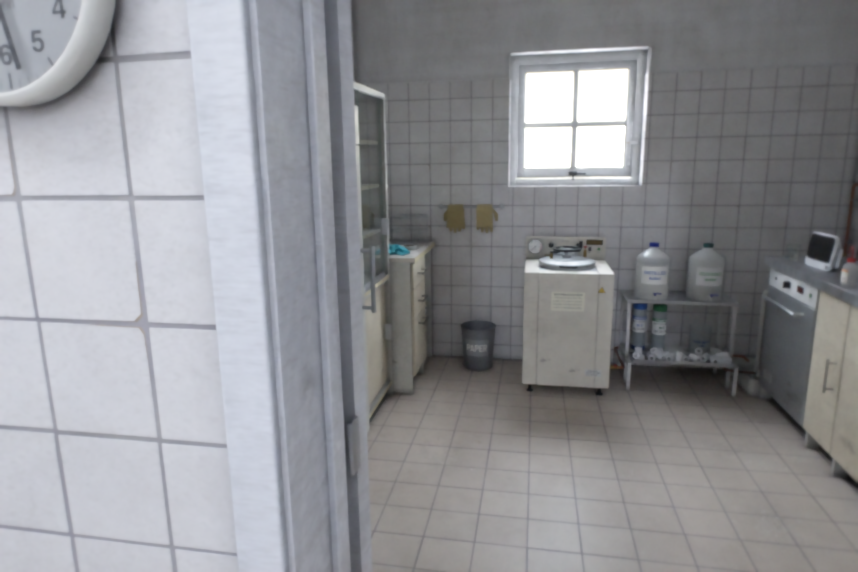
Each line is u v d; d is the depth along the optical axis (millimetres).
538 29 3864
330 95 841
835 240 2933
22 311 714
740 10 3624
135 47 617
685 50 3726
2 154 674
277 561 699
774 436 3114
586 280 3522
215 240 628
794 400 3079
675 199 3911
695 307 4030
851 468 2528
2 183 682
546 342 3647
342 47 828
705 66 3723
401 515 2474
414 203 4252
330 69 833
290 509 697
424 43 4018
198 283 660
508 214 4140
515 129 4128
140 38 613
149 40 612
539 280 3575
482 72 3985
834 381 2686
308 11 693
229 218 619
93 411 725
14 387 740
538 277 3574
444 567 2156
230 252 627
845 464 2577
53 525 775
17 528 790
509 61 3938
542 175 4185
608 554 2213
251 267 626
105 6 587
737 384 3823
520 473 2788
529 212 4110
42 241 688
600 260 3947
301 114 701
